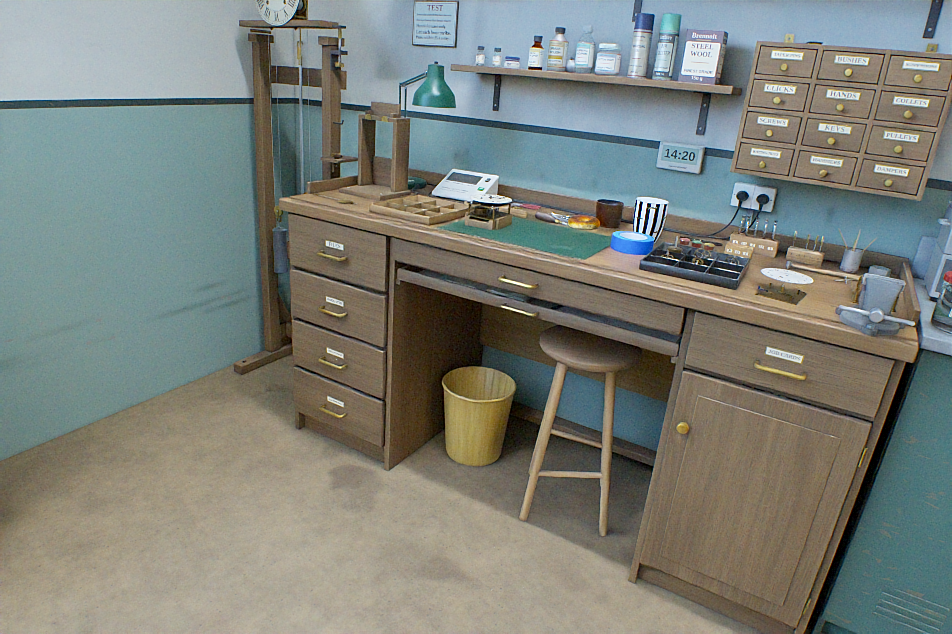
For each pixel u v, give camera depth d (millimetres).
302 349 2239
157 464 2136
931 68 1457
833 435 1372
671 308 1489
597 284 1558
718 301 1413
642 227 1836
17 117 1869
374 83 2540
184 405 2509
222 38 2405
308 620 1586
